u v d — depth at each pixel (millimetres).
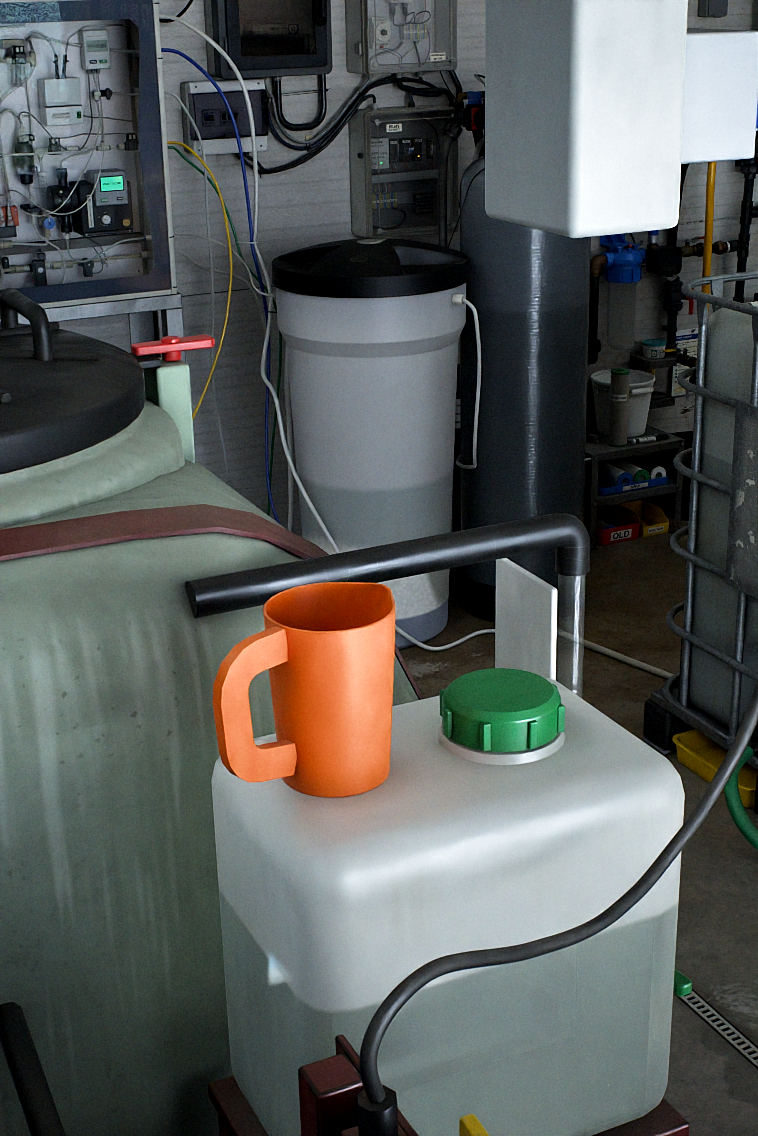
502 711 1051
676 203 883
